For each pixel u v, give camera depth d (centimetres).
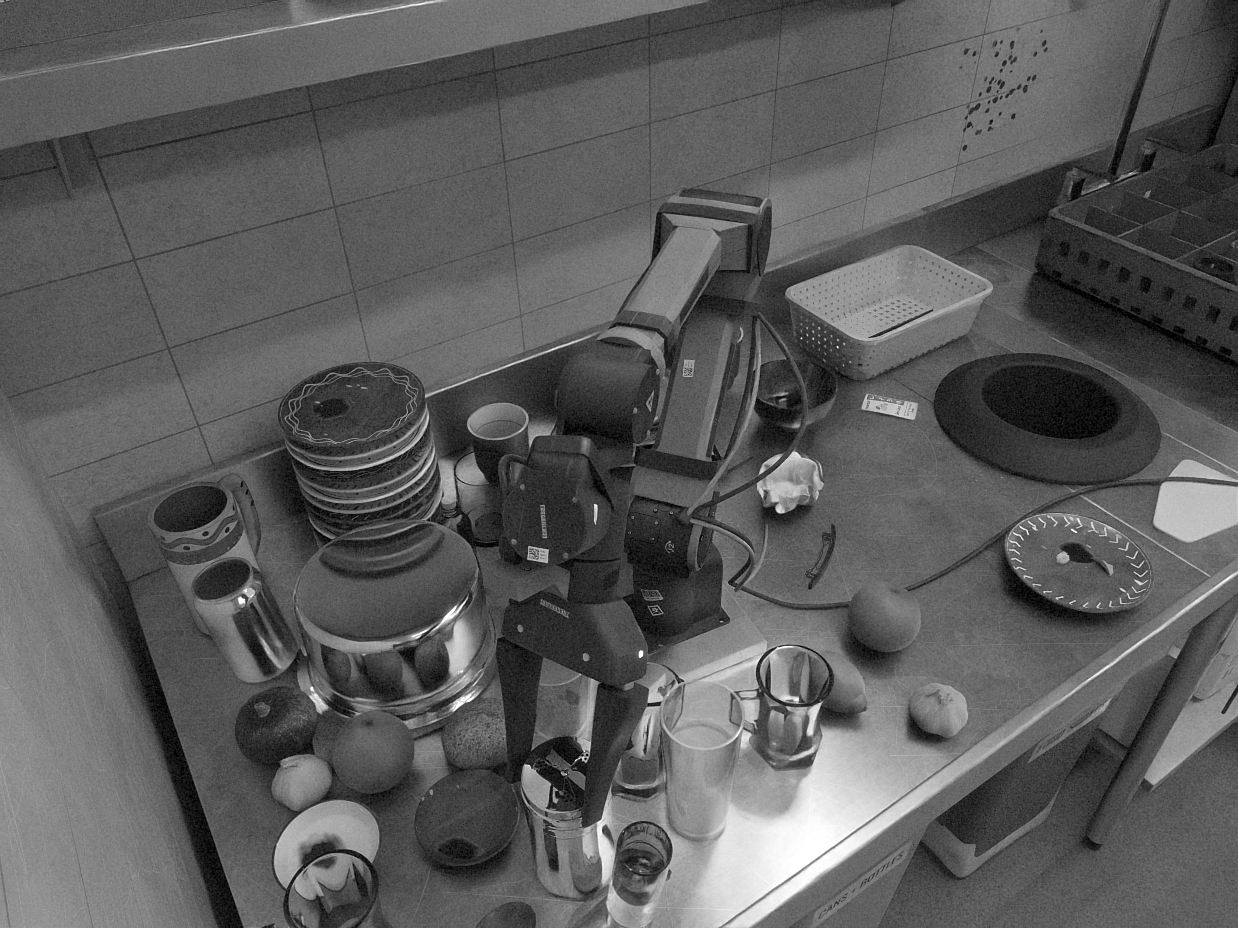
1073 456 115.1
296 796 81.1
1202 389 129.2
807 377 127.0
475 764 85.1
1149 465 117.2
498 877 78.7
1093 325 142.6
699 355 88.3
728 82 119.1
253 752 85.1
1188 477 113.8
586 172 114.3
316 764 82.9
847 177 140.2
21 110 57.3
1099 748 162.5
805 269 142.3
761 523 111.0
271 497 111.0
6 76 56.2
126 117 60.6
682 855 79.8
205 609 87.8
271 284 99.8
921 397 129.5
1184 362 134.3
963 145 151.2
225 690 94.4
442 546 94.6
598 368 64.4
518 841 81.2
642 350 66.5
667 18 109.5
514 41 72.3
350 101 94.5
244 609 88.3
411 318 111.4
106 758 61.8
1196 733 162.6
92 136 83.7
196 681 95.3
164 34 62.4
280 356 104.7
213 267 95.5
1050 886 162.4
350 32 65.4
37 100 57.5
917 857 167.0
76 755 53.2
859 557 106.3
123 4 63.0
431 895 77.7
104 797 55.8
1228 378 131.0
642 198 121.1
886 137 140.3
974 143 152.5
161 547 92.5
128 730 76.6
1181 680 137.2
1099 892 161.4
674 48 112.1
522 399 124.6
